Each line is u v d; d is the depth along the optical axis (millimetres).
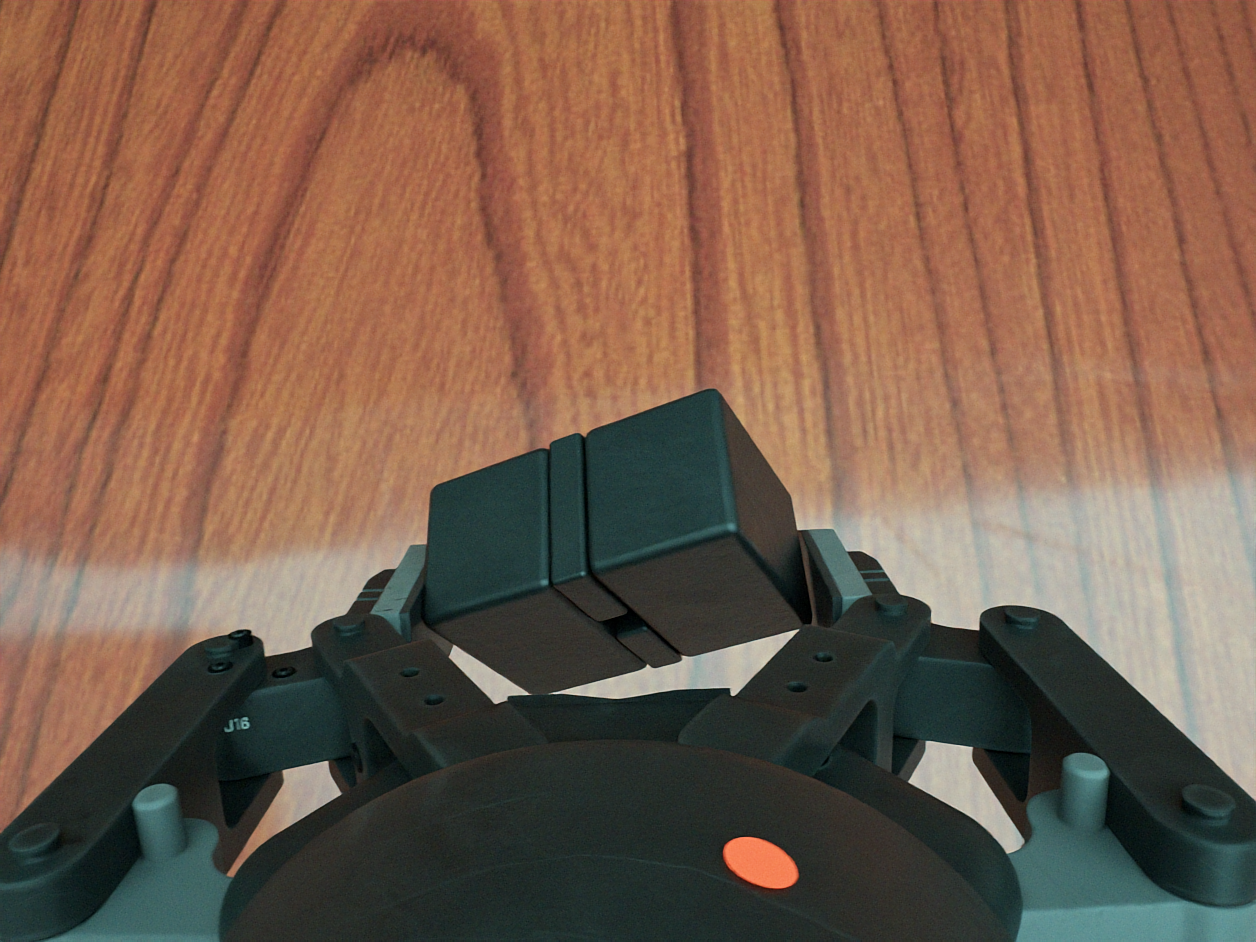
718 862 64
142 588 384
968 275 404
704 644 187
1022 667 138
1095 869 109
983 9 454
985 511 366
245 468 400
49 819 113
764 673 129
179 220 450
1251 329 384
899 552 363
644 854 64
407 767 119
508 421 397
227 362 419
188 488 399
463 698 126
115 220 453
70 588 387
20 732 367
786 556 179
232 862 142
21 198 463
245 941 71
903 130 433
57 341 431
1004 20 451
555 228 430
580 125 450
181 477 401
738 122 443
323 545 384
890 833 75
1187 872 103
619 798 70
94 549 392
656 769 73
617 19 472
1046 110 430
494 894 61
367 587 190
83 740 364
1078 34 444
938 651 154
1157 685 338
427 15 483
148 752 126
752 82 450
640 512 165
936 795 331
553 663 190
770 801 72
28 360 429
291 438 403
